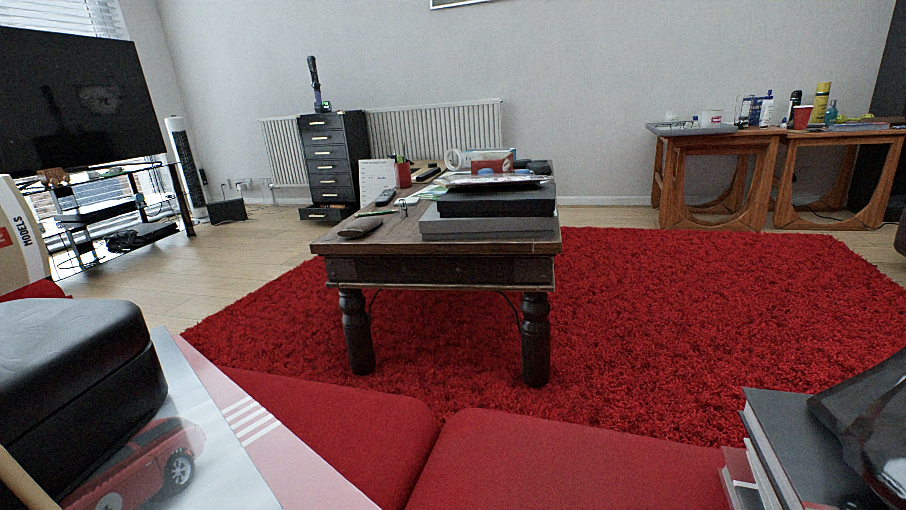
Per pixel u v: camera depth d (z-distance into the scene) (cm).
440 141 290.0
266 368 130.0
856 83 217.6
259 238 274.0
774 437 29.2
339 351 137.3
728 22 225.6
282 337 148.2
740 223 212.3
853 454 24.1
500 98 276.2
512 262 102.3
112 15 309.6
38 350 23.3
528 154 283.0
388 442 44.9
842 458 27.2
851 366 109.8
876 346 117.1
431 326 145.4
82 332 24.9
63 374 23.0
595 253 195.9
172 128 302.9
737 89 234.4
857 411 27.8
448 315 151.6
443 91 286.5
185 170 313.3
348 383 121.3
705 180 254.9
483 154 179.3
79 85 235.1
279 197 361.5
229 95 342.6
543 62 260.8
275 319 162.1
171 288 205.2
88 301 29.0
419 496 38.7
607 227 239.2
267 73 324.6
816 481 25.9
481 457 41.6
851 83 218.3
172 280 215.2
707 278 163.8
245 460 24.8
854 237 197.2
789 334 125.5
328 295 175.8
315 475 28.1
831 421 28.2
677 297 150.7
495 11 259.4
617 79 251.2
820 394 31.5
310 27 300.8
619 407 103.5
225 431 27.1
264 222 312.2
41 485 21.9
